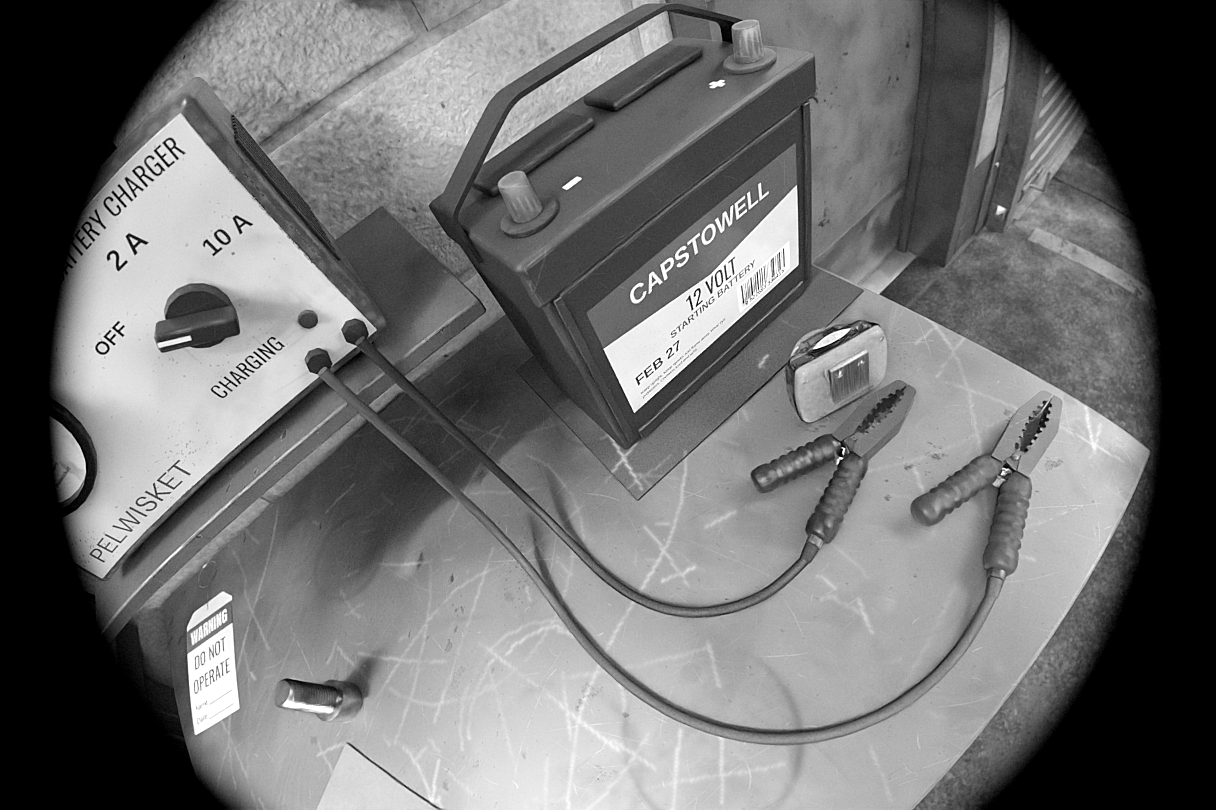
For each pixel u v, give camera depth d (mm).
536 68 261
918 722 239
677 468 374
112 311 186
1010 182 1286
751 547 324
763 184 318
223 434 249
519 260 239
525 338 398
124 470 222
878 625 273
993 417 317
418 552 404
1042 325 1211
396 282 331
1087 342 1138
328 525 453
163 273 194
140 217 176
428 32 368
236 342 230
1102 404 1041
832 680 265
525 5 395
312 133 357
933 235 1374
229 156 189
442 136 420
